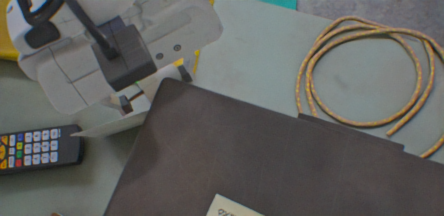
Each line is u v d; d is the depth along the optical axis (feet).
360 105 2.115
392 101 2.100
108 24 1.497
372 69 2.155
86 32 1.739
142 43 1.409
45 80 1.677
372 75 2.147
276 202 1.469
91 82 1.748
